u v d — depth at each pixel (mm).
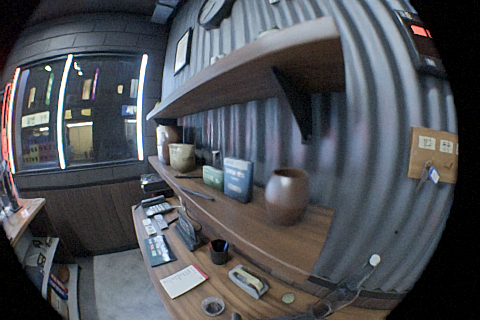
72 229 581
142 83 1097
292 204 179
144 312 343
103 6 429
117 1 476
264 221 222
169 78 1014
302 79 180
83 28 435
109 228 913
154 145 1268
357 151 186
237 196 309
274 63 144
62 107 571
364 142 168
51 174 491
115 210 987
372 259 78
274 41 112
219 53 502
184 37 741
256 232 193
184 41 738
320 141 260
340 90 184
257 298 238
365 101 154
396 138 104
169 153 636
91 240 725
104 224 879
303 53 107
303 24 81
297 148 301
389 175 118
